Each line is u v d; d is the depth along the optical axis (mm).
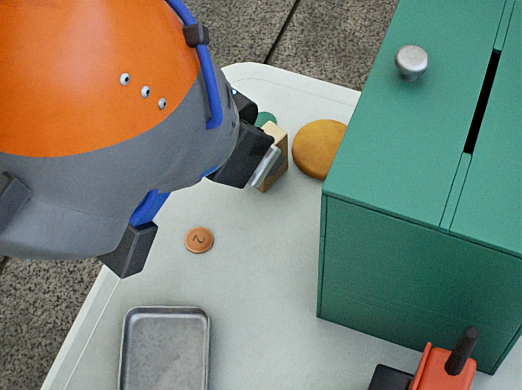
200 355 624
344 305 598
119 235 427
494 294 495
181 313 640
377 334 622
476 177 469
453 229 452
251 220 685
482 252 458
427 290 526
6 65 350
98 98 363
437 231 460
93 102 363
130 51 368
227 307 646
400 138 484
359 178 471
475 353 583
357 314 603
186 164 470
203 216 688
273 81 758
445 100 498
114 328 639
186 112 424
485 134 484
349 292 575
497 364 585
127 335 631
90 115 365
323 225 505
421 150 479
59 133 363
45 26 344
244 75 763
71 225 392
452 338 576
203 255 670
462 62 513
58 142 366
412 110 494
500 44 520
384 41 523
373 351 623
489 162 474
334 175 473
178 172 470
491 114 491
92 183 386
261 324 638
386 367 568
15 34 345
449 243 464
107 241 415
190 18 427
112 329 639
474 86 503
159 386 612
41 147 366
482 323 536
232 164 558
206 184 704
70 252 398
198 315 640
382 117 492
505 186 465
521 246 445
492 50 522
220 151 500
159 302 650
